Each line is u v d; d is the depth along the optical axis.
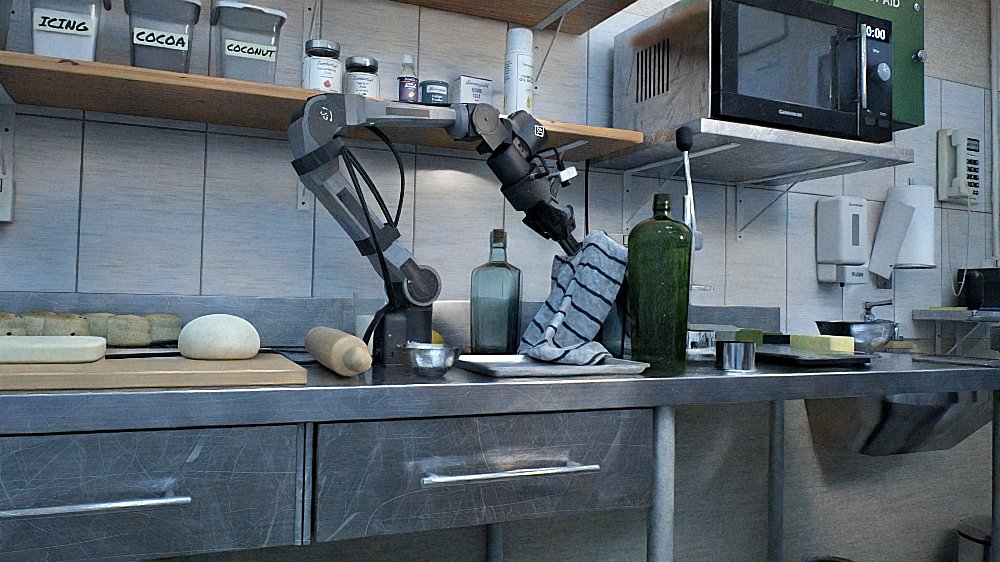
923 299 2.310
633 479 1.050
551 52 1.801
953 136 2.307
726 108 1.477
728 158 1.683
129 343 1.198
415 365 0.981
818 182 2.142
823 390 1.180
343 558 1.579
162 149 1.450
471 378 0.992
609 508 1.033
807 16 1.571
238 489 0.839
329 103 1.070
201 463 0.824
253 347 0.996
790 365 1.315
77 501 0.774
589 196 1.834
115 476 0.789
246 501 0.842
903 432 1.865
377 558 1.608
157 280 1.441
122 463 0.792
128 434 0.795
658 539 1.097
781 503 1.958
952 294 2.366
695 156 1.649
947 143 2.321
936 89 2.358
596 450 1.027
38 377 0.777
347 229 1.125
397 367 1.117
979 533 2.131
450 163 1.690
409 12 1.659
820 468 2.129
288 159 1.546
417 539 1.645
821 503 2.128
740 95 1.492
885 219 2.174
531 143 1.254
